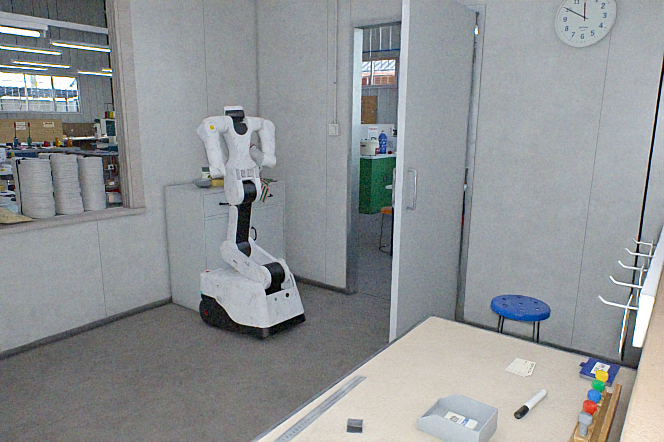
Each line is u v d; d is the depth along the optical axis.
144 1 3.215
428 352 1.313
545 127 2.823
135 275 3.443
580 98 2.690
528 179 2.930
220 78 3.805
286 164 4.088
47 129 9.683
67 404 2.386
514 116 2.917
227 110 3.143
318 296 3.873
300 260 4.178
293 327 3.294
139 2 3.188
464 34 2.824
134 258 3.418
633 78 2.528
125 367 2.743
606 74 2.597
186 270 3.531
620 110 2.586
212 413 2.327
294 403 2.416
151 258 3.529
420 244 2.699
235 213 3.211
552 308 2.973
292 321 3.171
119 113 3.247
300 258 4.174
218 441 2.126
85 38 14.163
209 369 2.732
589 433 0.935
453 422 0.929
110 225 3.240
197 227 3.366
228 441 2.127
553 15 2.701
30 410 2.334
